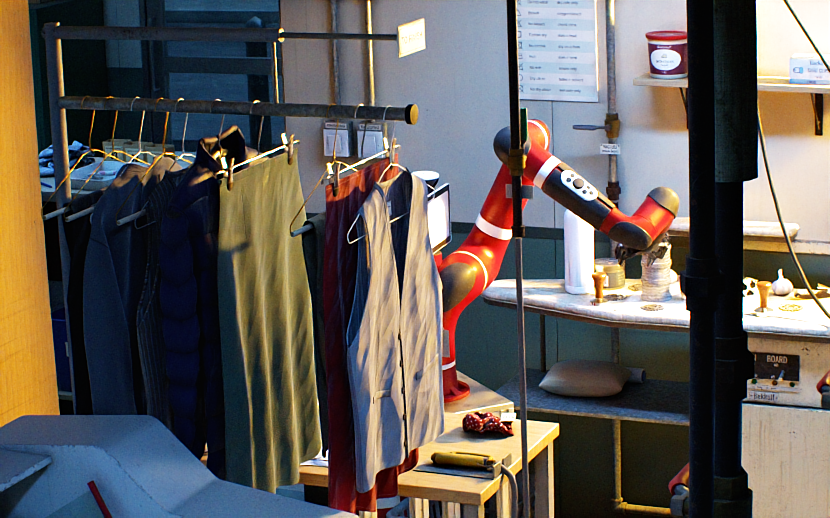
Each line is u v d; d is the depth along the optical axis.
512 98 4.235
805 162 5.920
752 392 5.615
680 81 5.863
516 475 6.420
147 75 10.104
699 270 1.575
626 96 6.102
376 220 3.910
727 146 1.609
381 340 3.991
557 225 6.290
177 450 4.007
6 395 6.330
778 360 5.563
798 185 5.945
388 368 4.021
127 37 4.157
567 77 6.159
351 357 3.872
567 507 6.498
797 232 5.928
